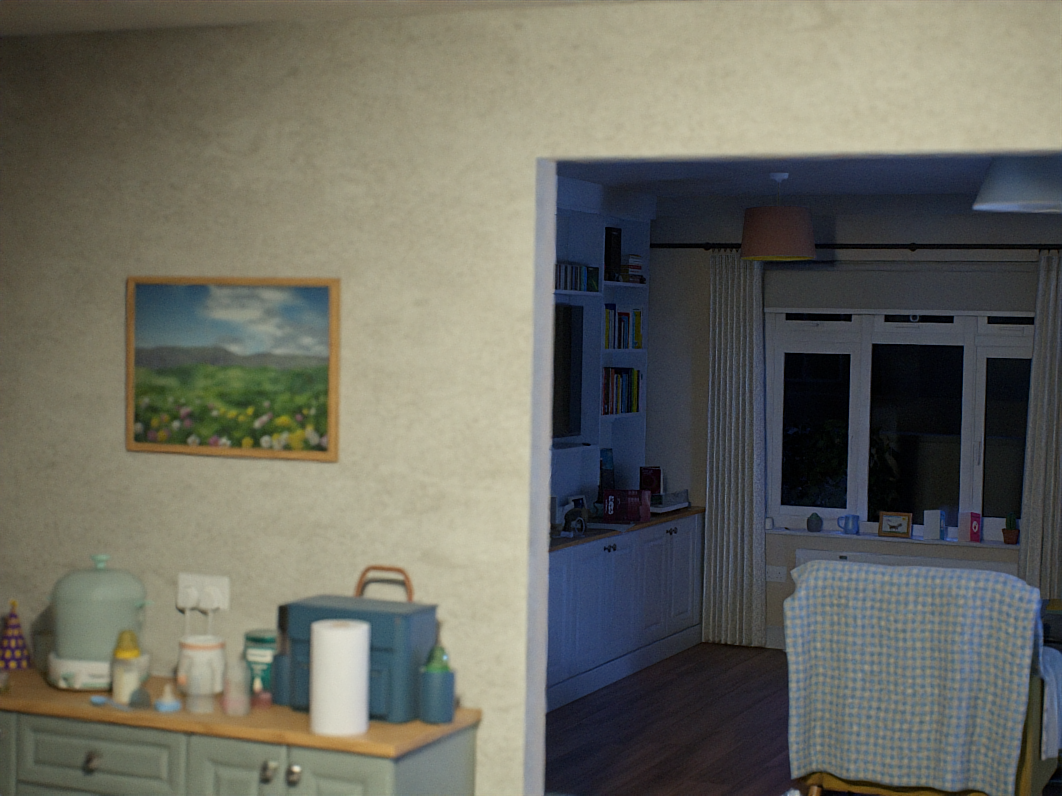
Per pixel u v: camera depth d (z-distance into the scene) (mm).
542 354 4434
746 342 10178
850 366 10285
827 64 4087
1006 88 3939
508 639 4418
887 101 4037
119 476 4838
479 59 4411
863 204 10007
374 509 4549
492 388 4419
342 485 4582
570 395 9603
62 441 4905
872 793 6399
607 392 9922
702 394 10430
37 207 4918
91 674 4513
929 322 10125
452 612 4474
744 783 7200
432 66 4459
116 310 4829
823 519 10349
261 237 4655
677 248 10466
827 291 10242
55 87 4886
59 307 4898
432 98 4461
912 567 6267
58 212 4892
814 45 4097
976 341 9998
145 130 4781
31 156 4921
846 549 10133
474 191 4425
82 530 4887
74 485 4893
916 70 4012
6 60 4945
